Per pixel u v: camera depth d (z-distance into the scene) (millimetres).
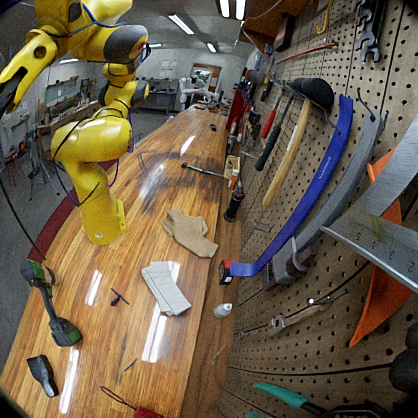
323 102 193
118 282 410
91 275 389
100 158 315
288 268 217
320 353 85
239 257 624
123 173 782
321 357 77
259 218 529
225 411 102
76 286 335
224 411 103
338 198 158
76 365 116
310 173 284
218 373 265
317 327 127
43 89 1762
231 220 752
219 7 240
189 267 515
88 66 3254
